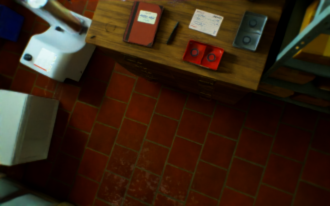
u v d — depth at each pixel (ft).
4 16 7.425
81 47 6.739
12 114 6.123
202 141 6.467
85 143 7.134
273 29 3.513
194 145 6.497
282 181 5.979
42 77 7.683
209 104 6.544
